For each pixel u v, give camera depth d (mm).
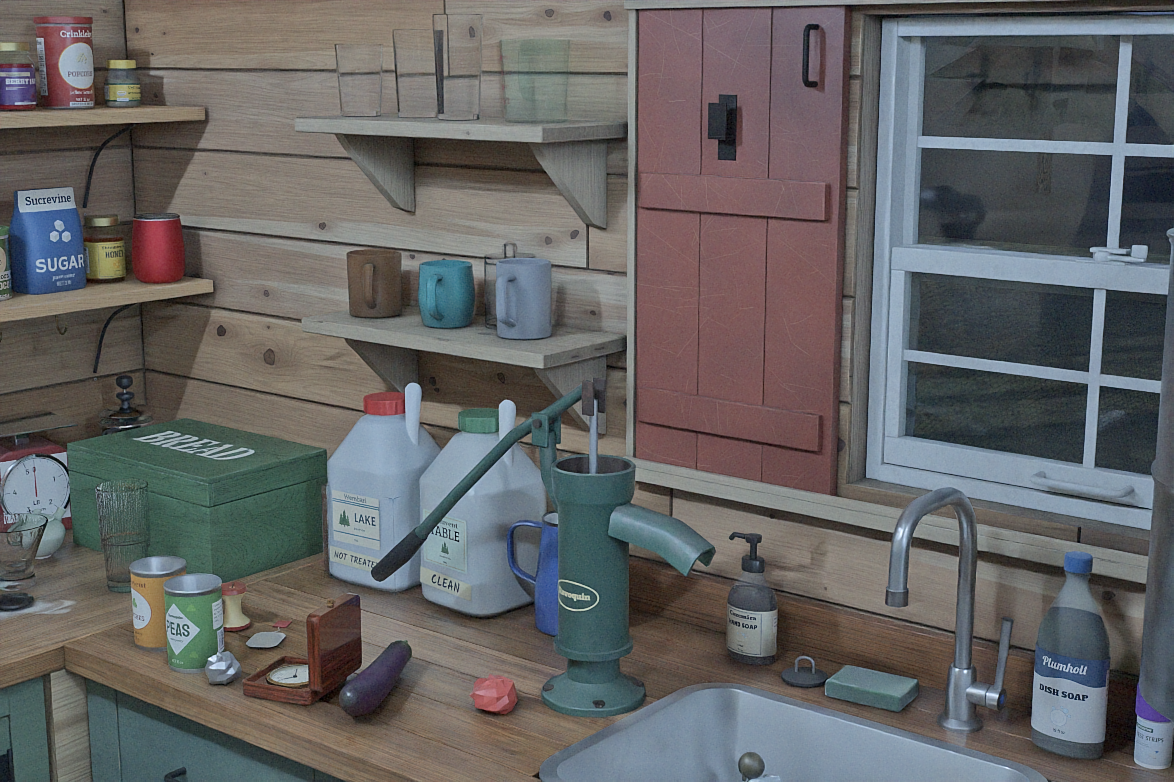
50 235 2695
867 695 2015
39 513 2601
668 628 2290
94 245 2796
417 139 2519
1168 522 1577
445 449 2347
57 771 2256
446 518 2322
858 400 2127
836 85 2023
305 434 2796
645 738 1982
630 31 2203
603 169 2288
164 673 2126
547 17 2321
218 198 2842
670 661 2167
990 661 2016
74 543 2685
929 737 1923
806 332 2107
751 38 2089
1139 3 1797
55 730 2245
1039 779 1812
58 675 2237
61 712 2249
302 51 2650
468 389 2537
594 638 1988
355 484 2426
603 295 2337
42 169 2838
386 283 2447
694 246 2196
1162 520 1589
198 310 2929
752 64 2094
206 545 2459
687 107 2167
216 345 2912
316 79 2639
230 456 2565
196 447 2623
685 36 2151
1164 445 1581
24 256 2687
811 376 2113
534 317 2266
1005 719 1979
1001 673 1916
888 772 1939
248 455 2571
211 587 2174
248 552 2513
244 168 2786
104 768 2273
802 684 2076
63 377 2924
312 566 2566
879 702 2008
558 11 2307
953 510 2040
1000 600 2021
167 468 2492
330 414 2748
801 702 2026
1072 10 1845
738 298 2165
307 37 2637
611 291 2326
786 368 2135
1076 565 1834
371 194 2602
